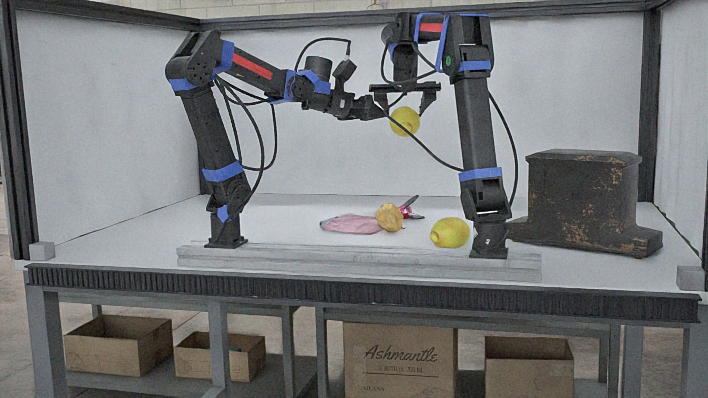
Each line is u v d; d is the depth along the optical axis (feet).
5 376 10.534
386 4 15.463
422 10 6.994
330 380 10.096
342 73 5.303
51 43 5.538
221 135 4.662
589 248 4.882
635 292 4.044
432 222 6.098
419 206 6.873
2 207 25.542
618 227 4.744
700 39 4.948
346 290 4.427
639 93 6.764
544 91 6.970
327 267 4.581
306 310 13.202
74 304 13.933
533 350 8.940
